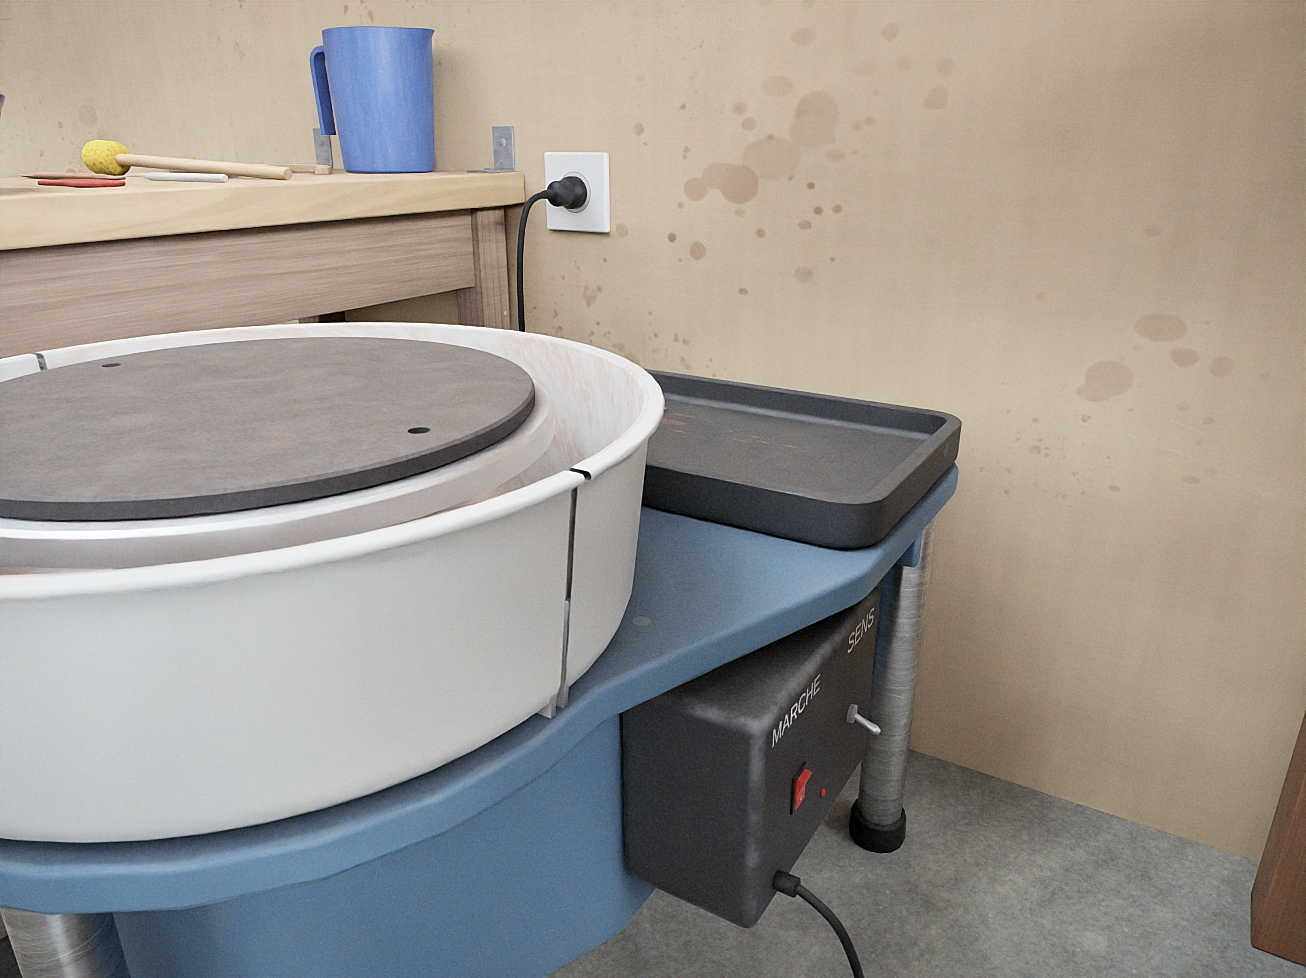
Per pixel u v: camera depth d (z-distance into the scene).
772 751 0.501
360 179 0.863
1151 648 0.852
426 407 0.453
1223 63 0.694
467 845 0.494
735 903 0.531
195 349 0.580
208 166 0.879
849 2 0.820
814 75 0.855
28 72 1.516
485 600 0.357
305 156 1.236
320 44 1.162
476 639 0.361
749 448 0.754
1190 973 0.743
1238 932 0.782
